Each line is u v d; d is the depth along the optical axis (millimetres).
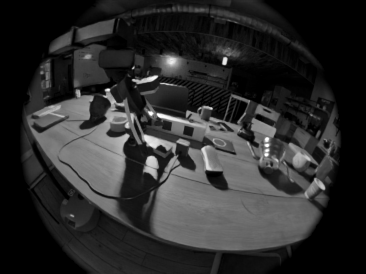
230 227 201
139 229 176
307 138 1709
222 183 329
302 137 1908
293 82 2683
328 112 1128
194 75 6441
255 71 4120
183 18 1986
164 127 547
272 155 354
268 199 273
